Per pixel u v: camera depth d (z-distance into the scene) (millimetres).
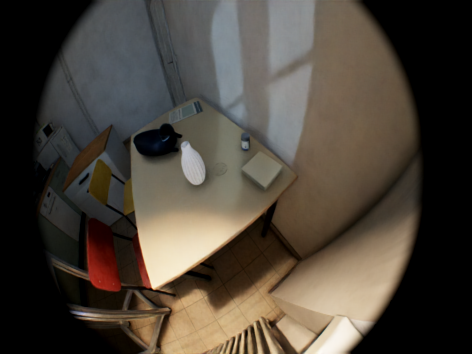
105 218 1219
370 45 122
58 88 904
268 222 850
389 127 163
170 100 2644
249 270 949
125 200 958
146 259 401
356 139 273
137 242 731
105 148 963
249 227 1175
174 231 465
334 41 198
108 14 917
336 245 409
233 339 503
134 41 1532
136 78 1952
